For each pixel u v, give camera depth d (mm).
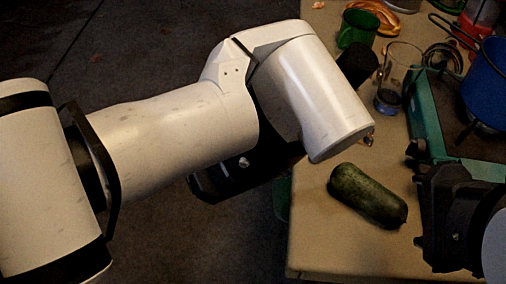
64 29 2101
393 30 1030
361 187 680
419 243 500
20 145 220
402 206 660
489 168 680
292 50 372
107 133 280
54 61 1932
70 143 273
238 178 486
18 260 213
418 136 778
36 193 221
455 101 801
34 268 215
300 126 373
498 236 271
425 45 1053
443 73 855
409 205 724
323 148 360
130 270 1332
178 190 1553
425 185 453
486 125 748
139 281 1312
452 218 371
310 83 365
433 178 440
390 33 1034
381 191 674
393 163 782
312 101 363
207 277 1352
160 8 2286
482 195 347
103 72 1911
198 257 1394
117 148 278
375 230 685
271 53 379
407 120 861
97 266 241
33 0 2270
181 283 1327
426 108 778
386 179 756
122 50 2024
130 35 2106
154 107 305
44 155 231
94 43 2042
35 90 237
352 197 688
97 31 2108
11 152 216
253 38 358
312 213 695
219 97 323
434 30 1110
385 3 1148
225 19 2269
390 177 760
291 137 388
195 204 1524
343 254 652
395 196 672
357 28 924
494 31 2620
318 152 365
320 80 365
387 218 663
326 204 709
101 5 2267
